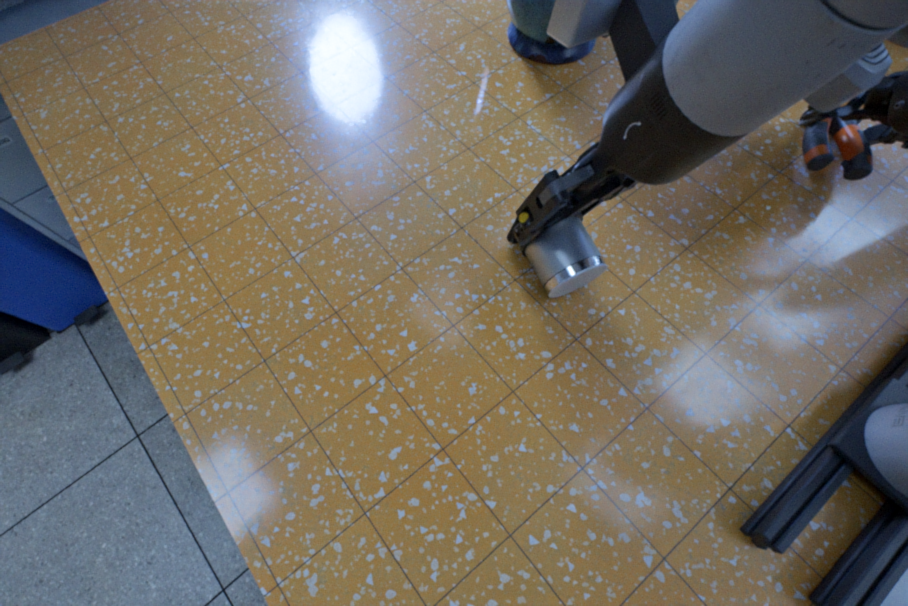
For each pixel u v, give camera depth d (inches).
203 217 15.65
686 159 7.33
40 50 20.15
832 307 13.37
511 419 12.22
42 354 50.19
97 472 44.35
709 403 12.24
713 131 6.55
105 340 50.70
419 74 18.59
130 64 19.50
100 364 49.43
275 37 20.01
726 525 10.92
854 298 13.47
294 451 12.04
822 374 12.49
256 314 13.90
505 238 14.84
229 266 14.72
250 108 18.02
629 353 12.94
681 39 6.16
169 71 19.21
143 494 43.30
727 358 12.78
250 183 16.27
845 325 13.10
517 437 12.01
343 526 11.19
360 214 15.48
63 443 45.72
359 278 14.35
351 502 11.43
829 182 15.42
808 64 5.20
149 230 15.48
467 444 11.97
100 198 16.19
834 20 4.70
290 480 11.71
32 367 49.54
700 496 11.22
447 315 13.67
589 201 9.79
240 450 12.09
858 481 11.26
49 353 50.22
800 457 11.55
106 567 40.64
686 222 14.89
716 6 5.55
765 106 5.91
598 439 11.91
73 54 19.95
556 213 10.61
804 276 13.85
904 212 14.78
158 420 46.47
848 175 14.67
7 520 42.67
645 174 7.98
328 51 19.45
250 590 39.48
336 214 15.52
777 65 5.32
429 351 13.17
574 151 16.43
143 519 42.32
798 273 13.91
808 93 5.76
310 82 18.60
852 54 5.07
